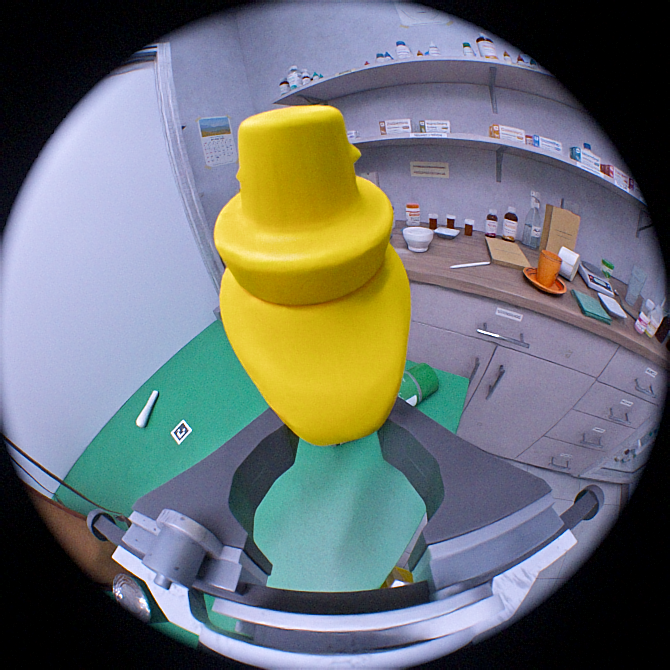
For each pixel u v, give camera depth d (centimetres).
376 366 5.4
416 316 61.5
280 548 19.9
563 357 37.5
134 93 15.4
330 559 18.3
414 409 9.0
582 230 41.9
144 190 34.2
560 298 34.8
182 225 47.3
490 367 55.5
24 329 15.0
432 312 57.5
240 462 6.6
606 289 30.3
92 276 30.3
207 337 59.2
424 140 52.8
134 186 31.5
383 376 5.5
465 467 5.2
